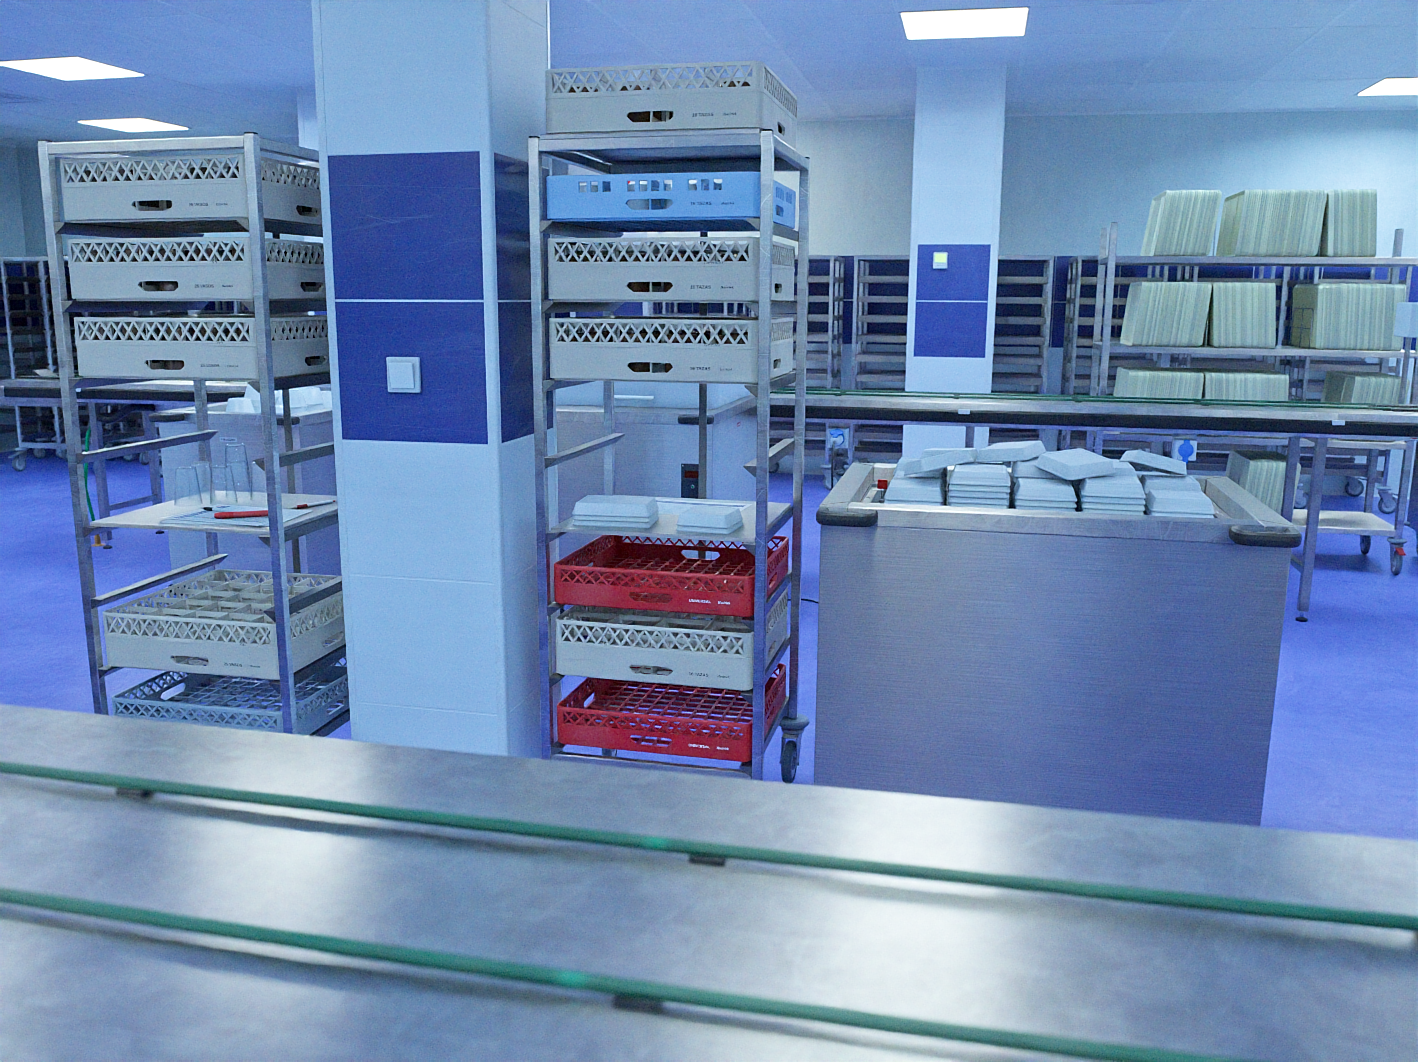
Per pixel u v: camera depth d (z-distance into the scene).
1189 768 2.491
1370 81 6.926
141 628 3.020
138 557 6.121
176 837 0.968
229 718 2.900
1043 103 7.912
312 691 3.408
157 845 0.954
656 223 2.957
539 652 2.884
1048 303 7.806
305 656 2.947
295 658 2.901
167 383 6.020
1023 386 8.703
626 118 2.599
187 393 5.960
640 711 3.141
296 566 3.351
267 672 2.848
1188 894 0.853
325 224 2.720
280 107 8.234
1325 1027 0.720
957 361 6.984
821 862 0.909
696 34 5.926
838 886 0.897
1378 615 5.120
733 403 4.777
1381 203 7.932
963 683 2.566
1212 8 5.269
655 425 4.382
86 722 1.228
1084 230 8.397
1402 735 3.693
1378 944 0.814
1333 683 4.201
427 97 2.609
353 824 0.996
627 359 2.705
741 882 0.902
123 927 0.828
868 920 0.847
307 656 2.956
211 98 7.845
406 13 2.582
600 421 4.423
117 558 6.095
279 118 8.745
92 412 6.171
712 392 4.512
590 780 1.092
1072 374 7.846
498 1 2.606
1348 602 5.341
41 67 6.706
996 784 2.593
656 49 6.292
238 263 2.651
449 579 2.829
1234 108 7.995
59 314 2.753
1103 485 2.556
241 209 2.625
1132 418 4.960
